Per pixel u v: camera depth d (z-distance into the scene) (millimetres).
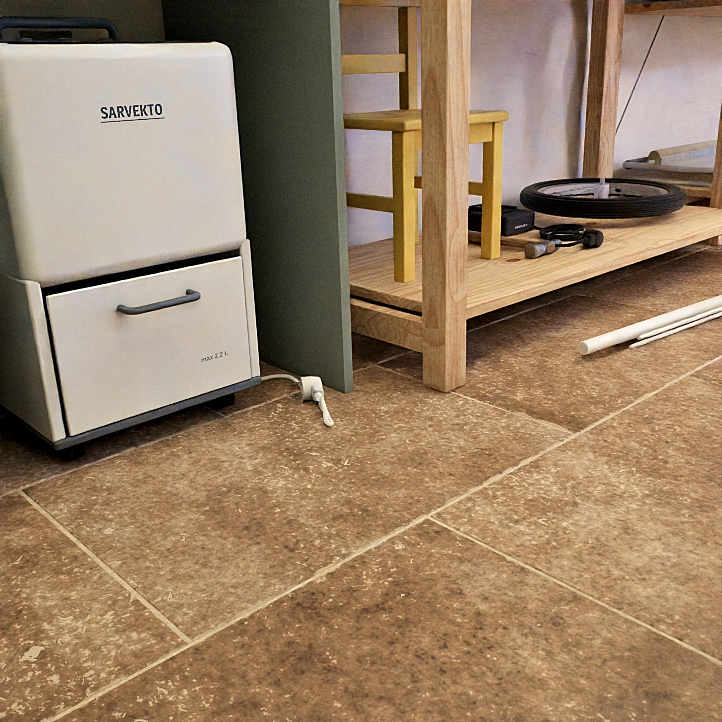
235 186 1110
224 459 1081
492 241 1585
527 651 713
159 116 1011
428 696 666
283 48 1182
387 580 817
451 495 974
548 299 1756
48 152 930
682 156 2474
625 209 1817
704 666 689
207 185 1080
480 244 1735
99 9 1329
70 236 970
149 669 705
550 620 751
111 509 966
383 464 1054
